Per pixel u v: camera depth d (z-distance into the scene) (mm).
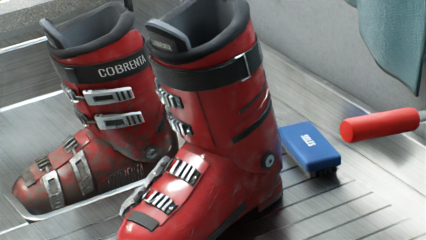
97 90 1929
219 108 1626
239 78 1614
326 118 1981
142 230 1634
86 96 1930
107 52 1907
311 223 1753
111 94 1927
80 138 2020
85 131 2030
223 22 1676
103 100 1935
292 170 1891
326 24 1958
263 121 1694
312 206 1793
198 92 1605
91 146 2003
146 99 1979
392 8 1607
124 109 1966
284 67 2055
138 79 1957
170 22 1646
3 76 2410
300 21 2028
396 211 1763
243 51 1614
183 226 1638
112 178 2016
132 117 1956
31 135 2325
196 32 1683
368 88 1904
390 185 1829
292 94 2059
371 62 1874
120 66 1923
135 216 1651
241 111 1647
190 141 1682
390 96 1856
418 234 1706
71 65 1914
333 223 1748
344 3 1892
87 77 1918
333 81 1992
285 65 2050
